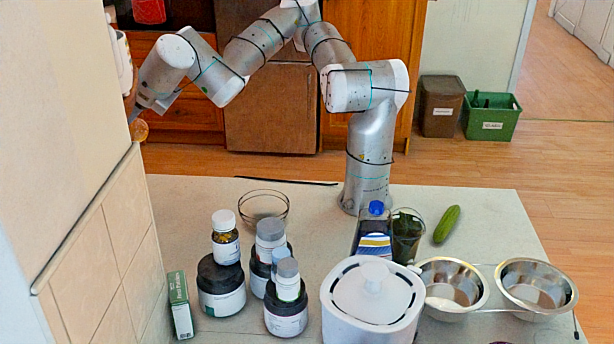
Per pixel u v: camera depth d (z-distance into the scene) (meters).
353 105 1.267
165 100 1.336
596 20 5.192
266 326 1.107
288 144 3.418
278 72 3.146
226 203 1.502
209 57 1.318
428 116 3.617
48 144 0.598
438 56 3.705
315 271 1.266
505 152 3.553
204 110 3.411
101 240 0.730
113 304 0.779
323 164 3.415
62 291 0.629
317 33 1.441
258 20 1.455
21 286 0.569
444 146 3.620
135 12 2.979
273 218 1.119
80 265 0.672
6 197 0.526
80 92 0.668
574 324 1.082
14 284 0.568
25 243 0.562
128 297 0.837
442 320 1.093
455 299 1.150
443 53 3.691
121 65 0.815
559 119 3.968
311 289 1.215
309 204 1.499
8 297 0.580
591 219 2.926
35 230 0.579
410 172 3.336
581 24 5.512
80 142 0.673
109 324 0.768
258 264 1.134
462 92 3.488
